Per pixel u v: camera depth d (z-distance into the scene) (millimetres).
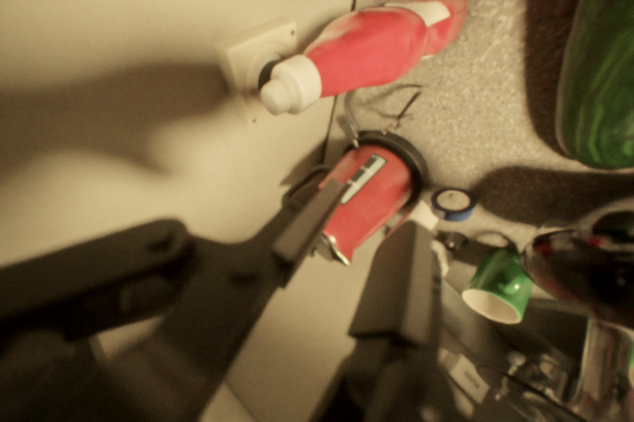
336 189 50
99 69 91
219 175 257
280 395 340
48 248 137
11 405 243
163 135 158
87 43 78
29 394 255
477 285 213
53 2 65
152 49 105
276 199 480
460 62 136
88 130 110
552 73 100
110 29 81
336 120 330
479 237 247
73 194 130
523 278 160
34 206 110
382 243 60
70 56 77
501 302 216
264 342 383
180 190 223
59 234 139
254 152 276
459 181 222
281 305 411
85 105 99
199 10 104
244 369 364
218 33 126
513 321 181
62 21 68
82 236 160
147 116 136
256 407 333
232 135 220
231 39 127
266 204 456
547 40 95
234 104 182
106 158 134
